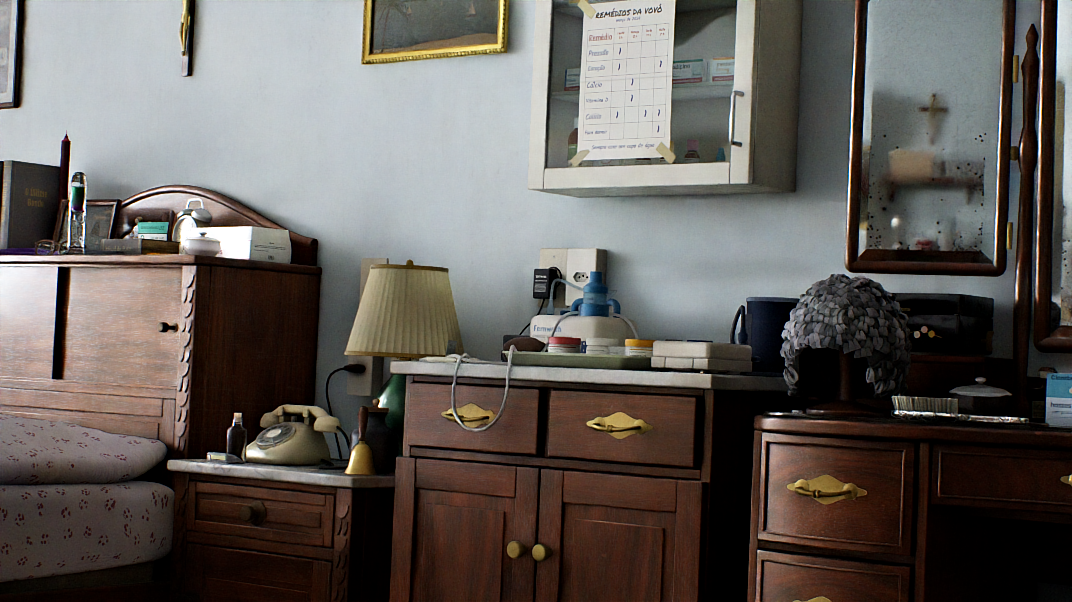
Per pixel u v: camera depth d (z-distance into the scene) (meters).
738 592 3.325
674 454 3.279
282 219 4.455
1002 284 3.373
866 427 2.995
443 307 3.927
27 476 3.809
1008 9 3.314
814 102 3.621
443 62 4.184
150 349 4.186
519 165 4.041
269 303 4.241
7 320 4.467
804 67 3.638
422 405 3.627
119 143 4.817
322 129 4.394
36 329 4.401
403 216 4.229
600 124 3.714
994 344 3.375
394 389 3.936
